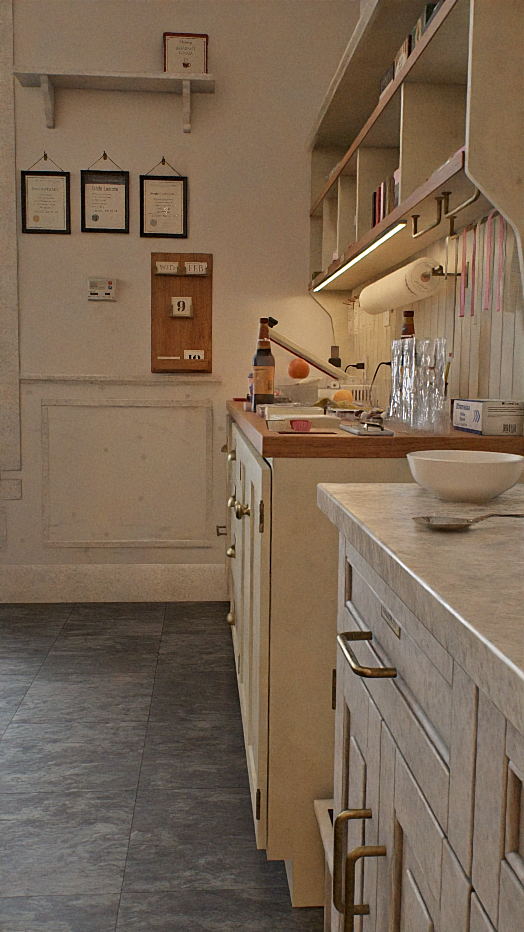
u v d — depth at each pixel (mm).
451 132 1974
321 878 1583
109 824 1868
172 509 3694
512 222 1483
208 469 3682
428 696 625
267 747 1547
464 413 1642
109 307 3586
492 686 390
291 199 3597
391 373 2860
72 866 1707
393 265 2819
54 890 1627
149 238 3569
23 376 3572
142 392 3632
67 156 3510
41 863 1716
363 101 2989
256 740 1596
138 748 2251
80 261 3557
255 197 3585
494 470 807
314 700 1542
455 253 1955
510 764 445
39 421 3612
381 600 767
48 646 3086
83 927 1519
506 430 1548
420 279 2148
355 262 2756
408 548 610
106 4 3461
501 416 1544
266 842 1596
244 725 2038
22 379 3575
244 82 3534
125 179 3526
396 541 636
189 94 3388
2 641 3138
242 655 2247
